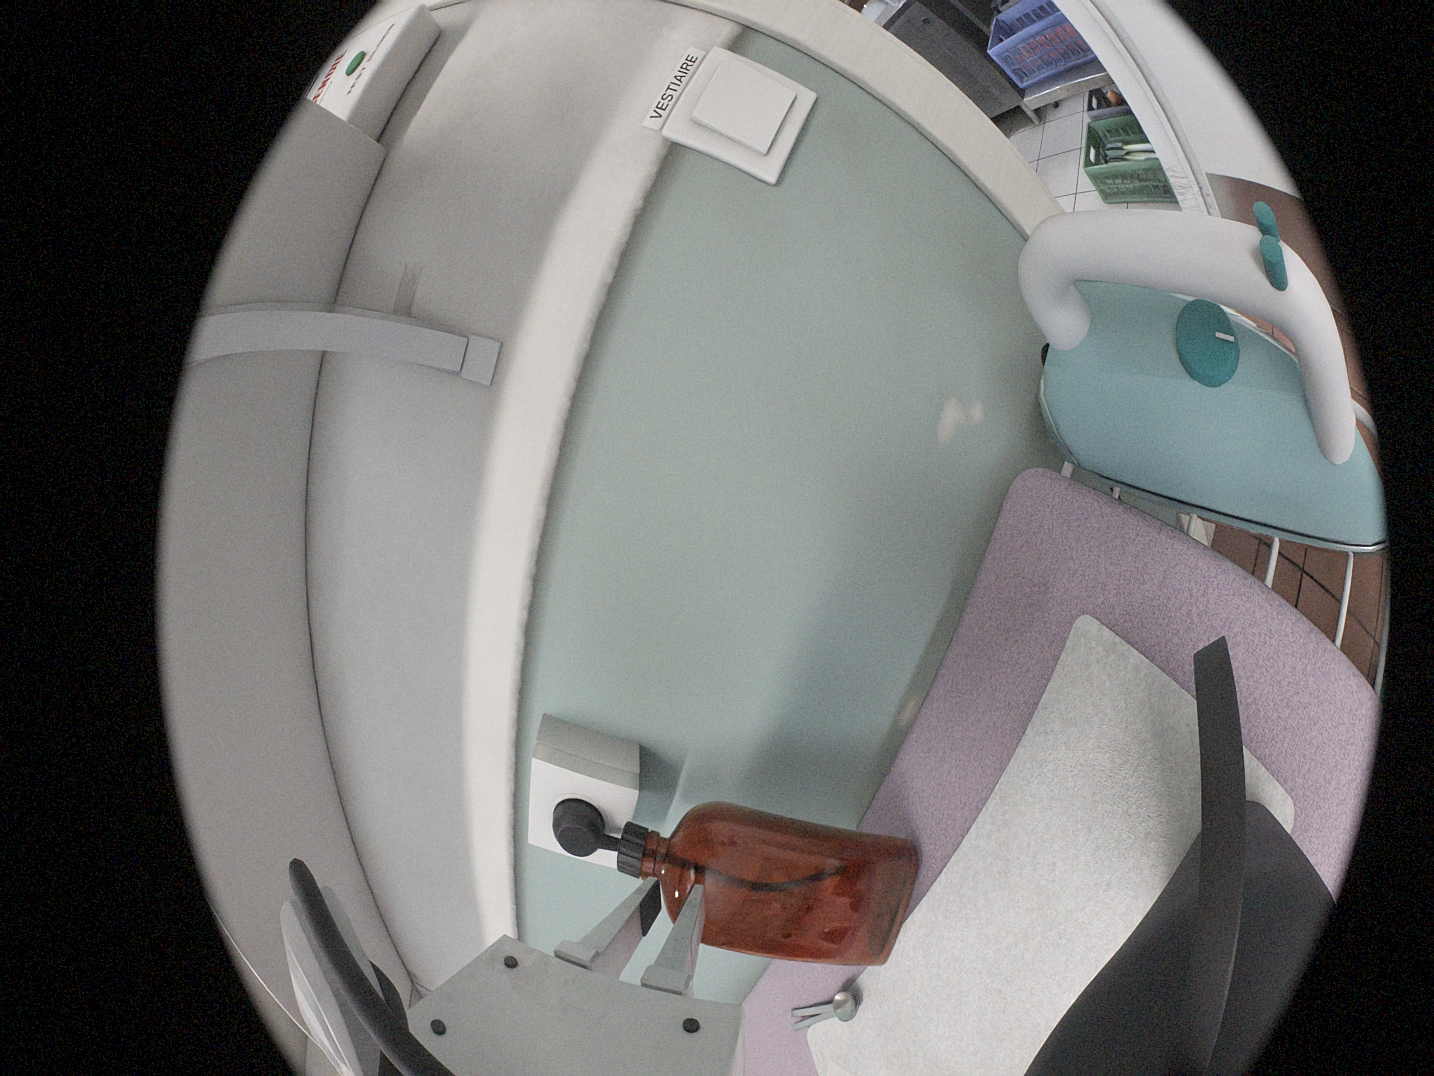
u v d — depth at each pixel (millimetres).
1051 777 199
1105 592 193
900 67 178
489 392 208
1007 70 607
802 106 188
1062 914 159
